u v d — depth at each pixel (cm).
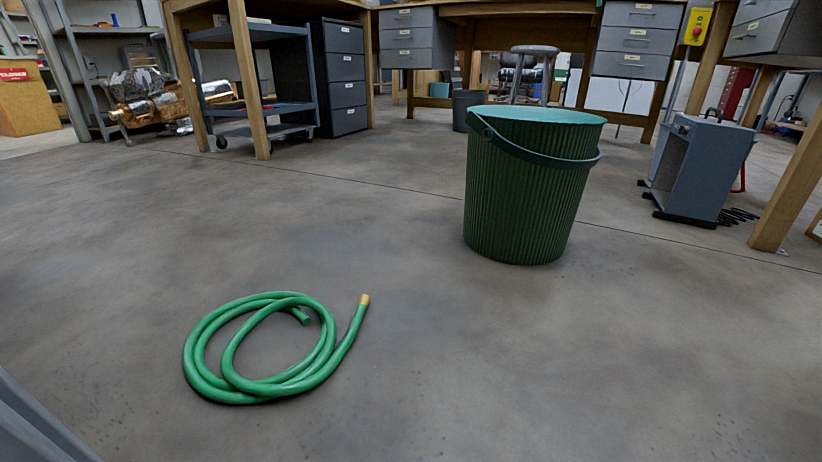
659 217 97.4
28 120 319.1
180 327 53.9
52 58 204.7
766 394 41.0
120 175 142.2
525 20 216.8
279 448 36.4
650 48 147.5
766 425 36.8
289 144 192.4
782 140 302.1
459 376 46.4
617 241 83.8
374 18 234.3
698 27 127.3
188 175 137.7
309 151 174.3
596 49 160.4
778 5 84.9
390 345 51.7
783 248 81.2
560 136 56.5
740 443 35.1
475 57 460.5
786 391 41.1
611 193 118.2
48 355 46.0
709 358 47.7
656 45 145.7
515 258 72.3
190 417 39.1
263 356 49.0
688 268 71.9
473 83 479.9
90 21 220.0
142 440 35.7
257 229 88.7
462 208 102.6
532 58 419.1
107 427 36.6
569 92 342.9
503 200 66.5
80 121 233.6
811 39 80.4
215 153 175.8
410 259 75.1
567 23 206.1
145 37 261.0
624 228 91.0
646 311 58.5
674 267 72.3
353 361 48.7
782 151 235.1
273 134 169.0
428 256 76.4
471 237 78.5
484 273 70.2
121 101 196.1
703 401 40.9
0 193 125.3
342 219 94.6
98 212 101.1
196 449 35.5
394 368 47.6
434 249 79.3
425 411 41.4
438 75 410.7
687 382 43.9
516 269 71.6
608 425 38.9
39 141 272.1
